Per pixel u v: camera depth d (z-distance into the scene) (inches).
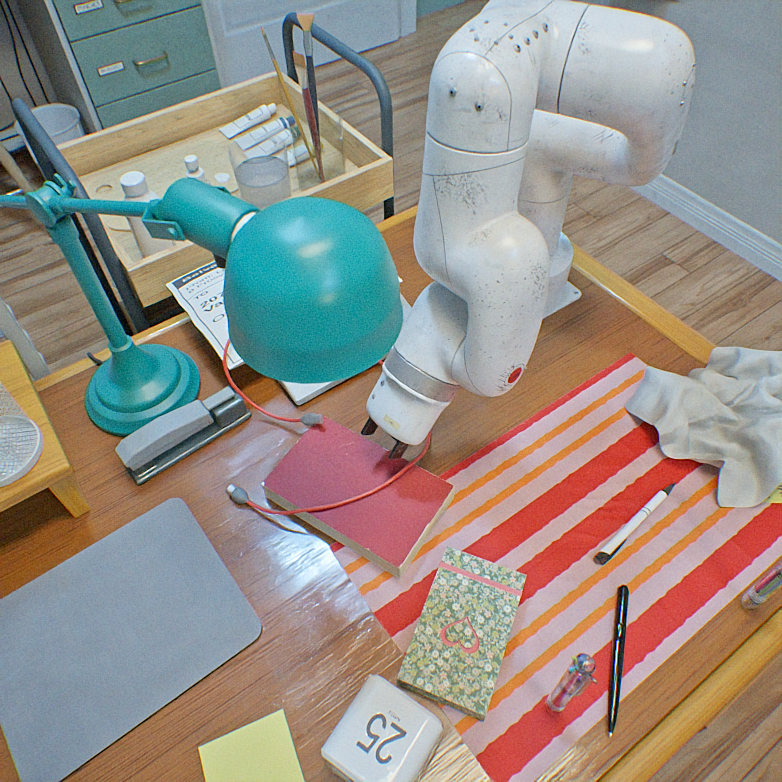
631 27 18.66
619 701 23.04
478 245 20.11
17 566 26.67
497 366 22.27
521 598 25.38
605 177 27.37
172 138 44.12
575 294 35.41
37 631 24.87
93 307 27.14
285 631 24.83
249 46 103.36
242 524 27.62
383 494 27.14
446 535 27.07
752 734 48.22
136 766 22.15
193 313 31.77
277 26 103.75
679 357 32.79
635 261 80.39
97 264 45.74
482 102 17.66
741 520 27.21
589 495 28.07
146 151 43.65
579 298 35.51
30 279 80.71
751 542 26.59
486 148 18.54
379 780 19.27
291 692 23.49
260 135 43.83
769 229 76.42
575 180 90.96
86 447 30.20
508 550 26.62
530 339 22.47
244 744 22.13
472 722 22.72
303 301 14.93
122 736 22.64
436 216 20.49
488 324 21.01
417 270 37.18
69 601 25.56
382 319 16.19
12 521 27.94
